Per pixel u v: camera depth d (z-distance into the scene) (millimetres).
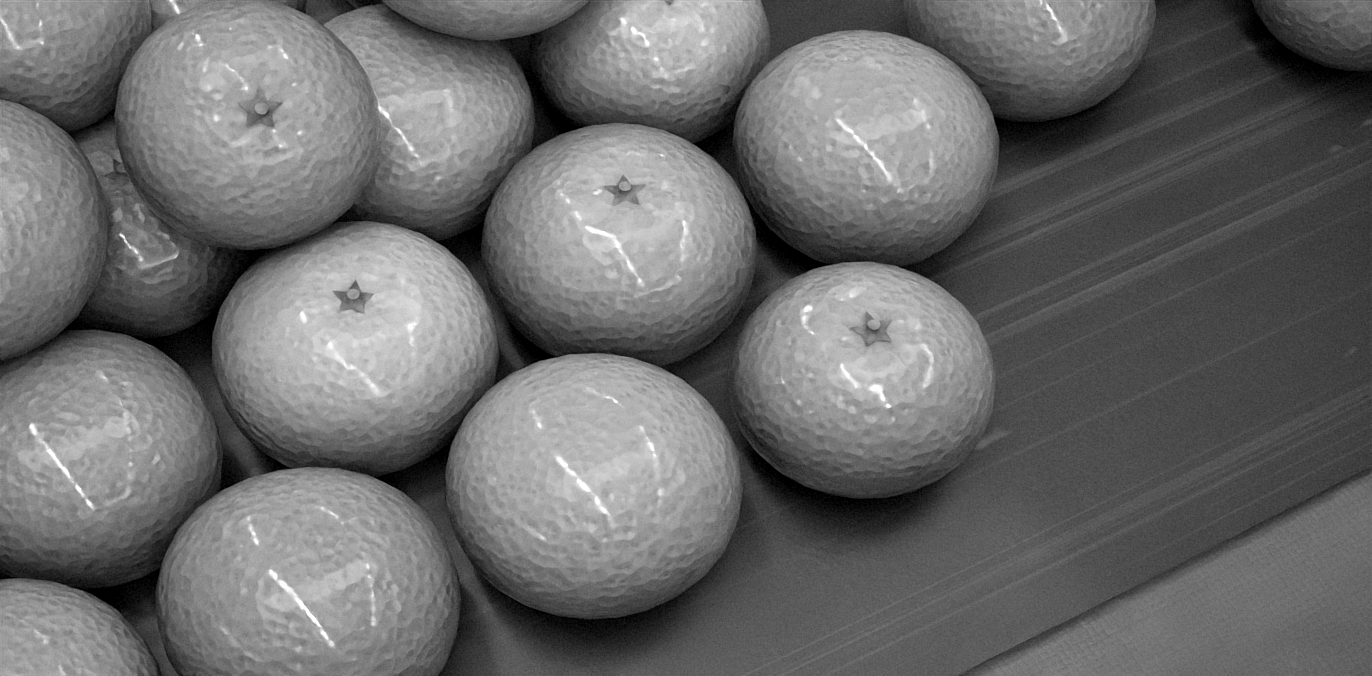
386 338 458
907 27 562
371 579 431
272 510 437
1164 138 547
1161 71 558
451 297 469
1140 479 497
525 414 450
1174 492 496
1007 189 537
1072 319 519
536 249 476
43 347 457
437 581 441
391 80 490
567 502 441
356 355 457
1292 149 546
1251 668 356
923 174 489
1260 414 507
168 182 452
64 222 442
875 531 489
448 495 457
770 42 530
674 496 445
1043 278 524
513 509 444
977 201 500
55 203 441
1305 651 357
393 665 433
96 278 455
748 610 479
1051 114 530
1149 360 514
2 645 419
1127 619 360
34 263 437
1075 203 536
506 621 476
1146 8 523
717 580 482
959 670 473
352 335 458
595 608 452
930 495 494
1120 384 510
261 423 463
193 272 482
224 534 435
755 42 519
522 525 443
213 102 447
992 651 475
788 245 527
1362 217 536
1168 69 558
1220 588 363
